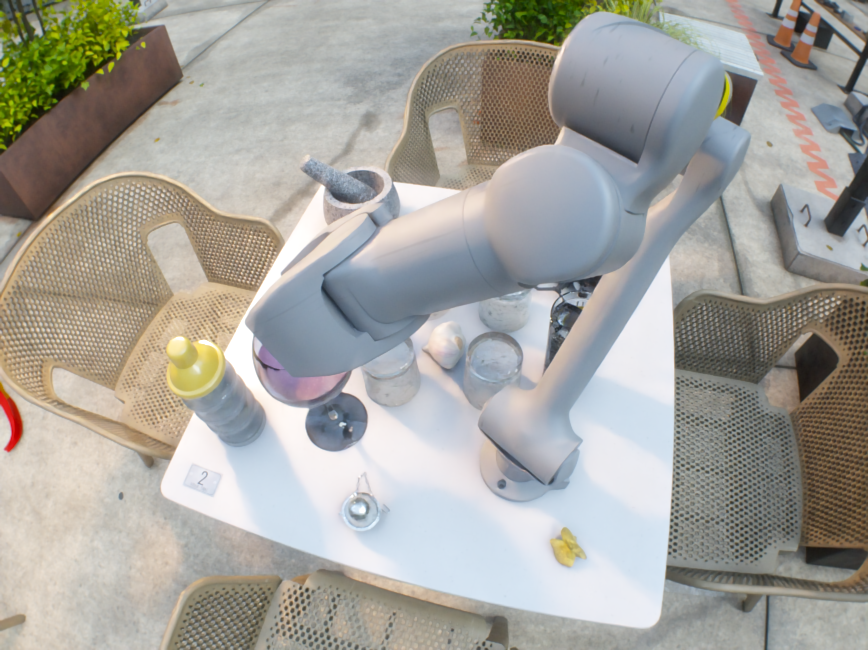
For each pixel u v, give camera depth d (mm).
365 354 337
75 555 1215
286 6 3681
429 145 1350
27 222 2176
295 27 3328
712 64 172
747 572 763
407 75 2701
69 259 934
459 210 254
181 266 1881
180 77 2896
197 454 647
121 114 2513
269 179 2172
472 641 741
